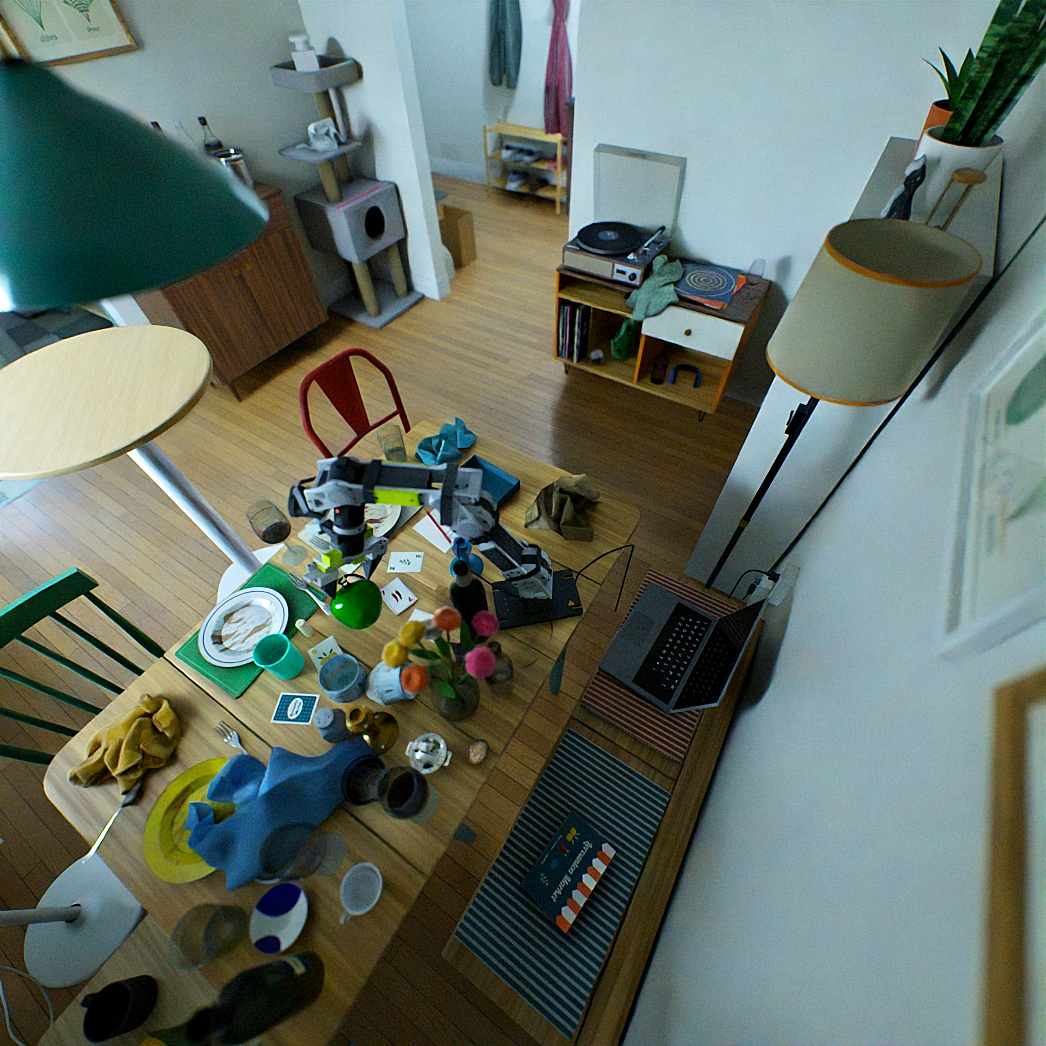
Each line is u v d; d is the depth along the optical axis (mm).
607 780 1187
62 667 1886
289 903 839
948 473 724
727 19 1752
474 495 831
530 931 1019
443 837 900
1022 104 1412
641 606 1452
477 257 3897
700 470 2453
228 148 2538
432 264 3305
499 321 3321
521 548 1052
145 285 443
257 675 1087
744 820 875
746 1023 559
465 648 870
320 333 3271
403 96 2592
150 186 443
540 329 3253
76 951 1354
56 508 2378
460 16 3946
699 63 1874
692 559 1991
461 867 1480
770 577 1418
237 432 2688
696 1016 692
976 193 1147
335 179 2735
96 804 944
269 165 2741
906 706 544
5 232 412
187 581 2112
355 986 781
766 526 1650
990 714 415
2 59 414
